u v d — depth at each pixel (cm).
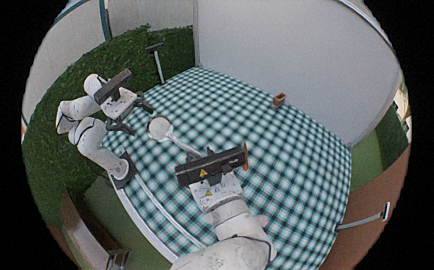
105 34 81.6
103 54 66.3
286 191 49.7
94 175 109.6
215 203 18.6
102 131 35.9
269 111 85.0
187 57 156.7
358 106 43.6
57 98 37.4
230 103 89.4
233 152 20.9
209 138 69.9
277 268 23.6
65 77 39.1
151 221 40.2
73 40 39.7
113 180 47.6
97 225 62.2
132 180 51.9
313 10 30.0
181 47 138.1
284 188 50.8
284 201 46.6
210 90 99.9
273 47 70.5
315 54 52.0
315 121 80.4
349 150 60.8
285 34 57.3
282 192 49.6
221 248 8.1
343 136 65.0
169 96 95.4
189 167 18.5
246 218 15.7
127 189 48.3
